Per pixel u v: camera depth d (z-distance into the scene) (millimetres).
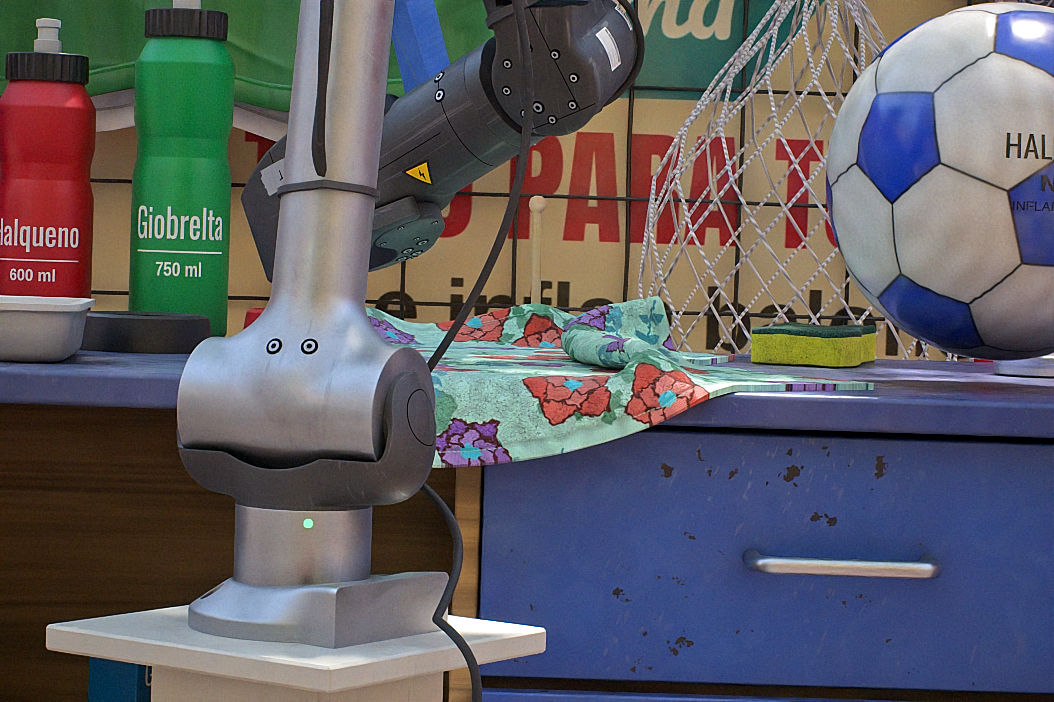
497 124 1546
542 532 1547
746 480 1548
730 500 1548
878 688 1555
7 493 2030
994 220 1573
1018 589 1553
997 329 1617
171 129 1952
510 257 2456
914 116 1598
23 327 1578
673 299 2460
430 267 2456
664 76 2452
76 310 1585
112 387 1523
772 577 1550
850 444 1548
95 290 2438
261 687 1248
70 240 1961
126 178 2448
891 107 1613
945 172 1581
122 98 2301
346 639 1240
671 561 1549
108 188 2448
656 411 1516
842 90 2455
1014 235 1575
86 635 1262
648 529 1548
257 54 2255
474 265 2456
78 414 2029
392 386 1258
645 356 1539
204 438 1285
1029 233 1573
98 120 2297
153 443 2030
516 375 1534
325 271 1278
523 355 1773
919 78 1606
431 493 1307
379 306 2456
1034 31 1607
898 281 1625
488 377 1529
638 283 2459
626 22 1549
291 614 1247
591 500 1547
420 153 1577
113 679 1723
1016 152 1569
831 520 1549
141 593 2035
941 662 1554
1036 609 1553
